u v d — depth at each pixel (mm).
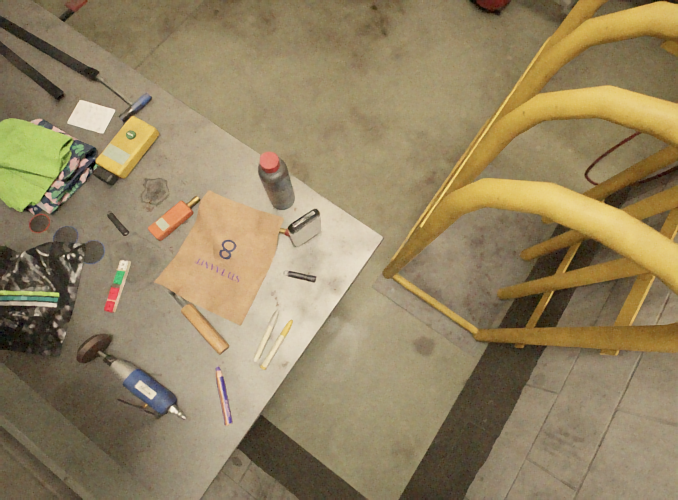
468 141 1831
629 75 1947
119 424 664
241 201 776
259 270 736
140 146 776
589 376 909
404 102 1882
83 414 667
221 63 1924
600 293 1083
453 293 1632
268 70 1918
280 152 1799
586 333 888
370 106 1873
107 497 564
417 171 1785
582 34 744
